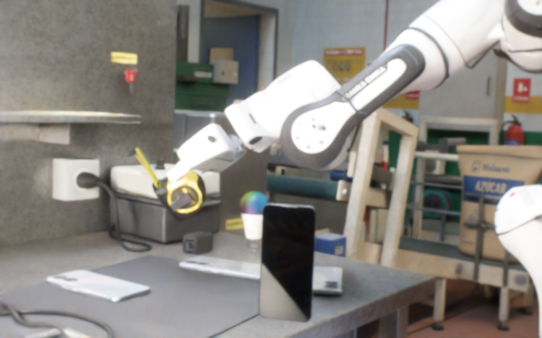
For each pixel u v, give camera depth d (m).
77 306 0.965
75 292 1.033
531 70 1.104
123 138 1.540
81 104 1.445
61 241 1.403
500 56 1.128
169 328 0.887
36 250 1.314
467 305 3.986
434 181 6.366
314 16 7.144
